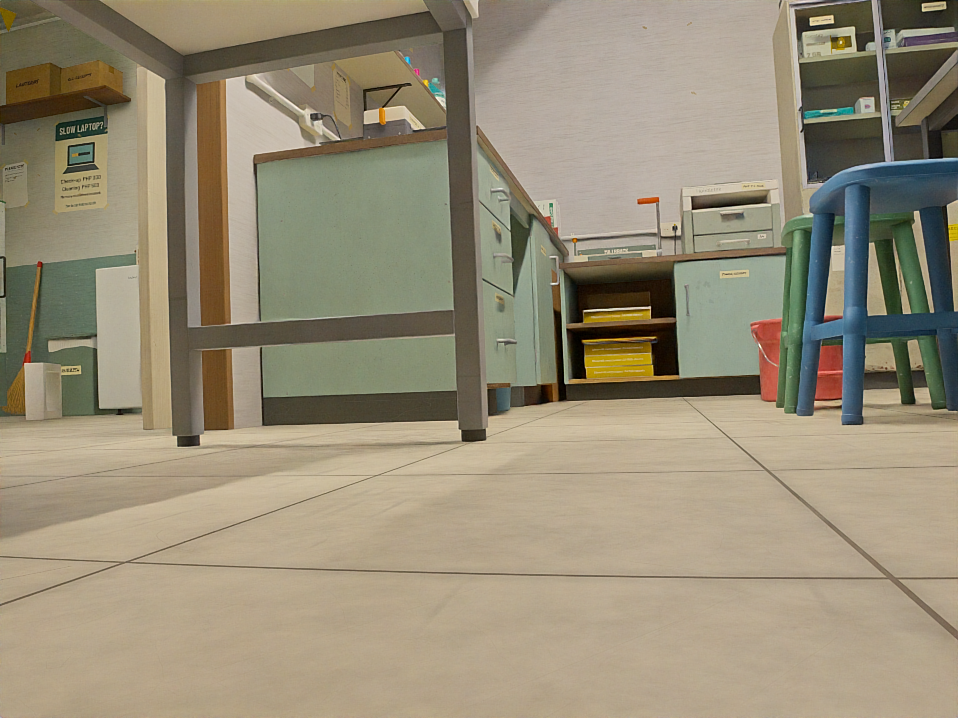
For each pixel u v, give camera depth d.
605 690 0.224
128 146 4.652
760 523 0.463
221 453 1.183
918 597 0.296
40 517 0.592
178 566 0.408
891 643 0.248
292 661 0.258
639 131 3.886
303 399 2.088
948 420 1.231
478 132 1.967
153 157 1.900
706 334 3.188
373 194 2.047
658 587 0.332
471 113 1.252
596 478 0.711
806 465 0.735
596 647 0.261
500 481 0.719
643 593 0.324
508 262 2.236
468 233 1.239
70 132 4.764
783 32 3.416
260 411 2.115
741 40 3.766
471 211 1.239
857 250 1.259
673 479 0.681
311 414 2.081
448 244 1.992
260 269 2.127
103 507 0.638
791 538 0.416
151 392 1.863
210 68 1.367
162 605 0.332
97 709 0.220
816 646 0.250
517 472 0.786
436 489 0.681
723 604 0.303
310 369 2.084
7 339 4.862
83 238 4.723
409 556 0.415
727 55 3.782
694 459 0.835
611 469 0.777
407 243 2.020
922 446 0.854
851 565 0.351
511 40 4.060
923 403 1.826
